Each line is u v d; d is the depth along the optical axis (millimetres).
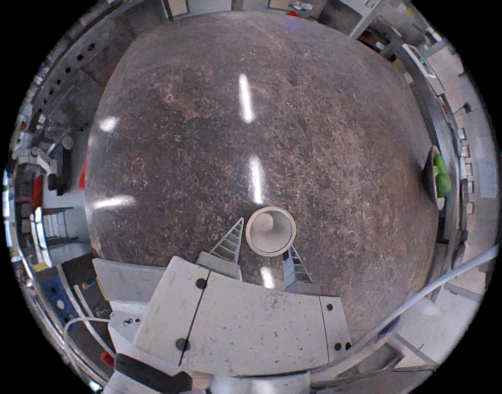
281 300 71
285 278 117
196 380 173
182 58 175
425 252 265
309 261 200
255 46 190
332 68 208
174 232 180
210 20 176
